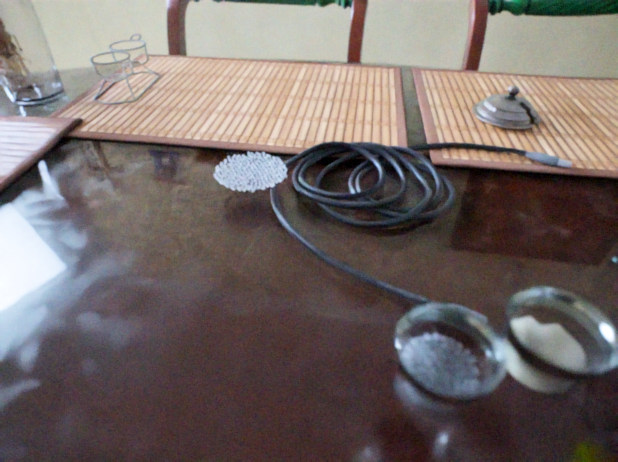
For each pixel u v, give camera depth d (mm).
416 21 1371
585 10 735
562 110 521
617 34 1298
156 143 450
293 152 432
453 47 1403
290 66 644
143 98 541
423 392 165
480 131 472
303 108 520
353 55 770
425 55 1437
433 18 1356
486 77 612
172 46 828
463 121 492
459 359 189
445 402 163
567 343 193
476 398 156
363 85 582
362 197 361
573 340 196
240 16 1464
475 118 499
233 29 1498
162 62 656
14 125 473
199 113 506
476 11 730
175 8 802
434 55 1431
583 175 402
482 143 449
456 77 610
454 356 193
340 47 1472
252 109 516
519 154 422
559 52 1352
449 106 526
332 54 1493
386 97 549
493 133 468
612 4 727
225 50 1555
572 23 1294
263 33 1489
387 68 639
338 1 774
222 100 538
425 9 1343
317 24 1435
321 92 561
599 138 461
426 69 637
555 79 610
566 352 190
